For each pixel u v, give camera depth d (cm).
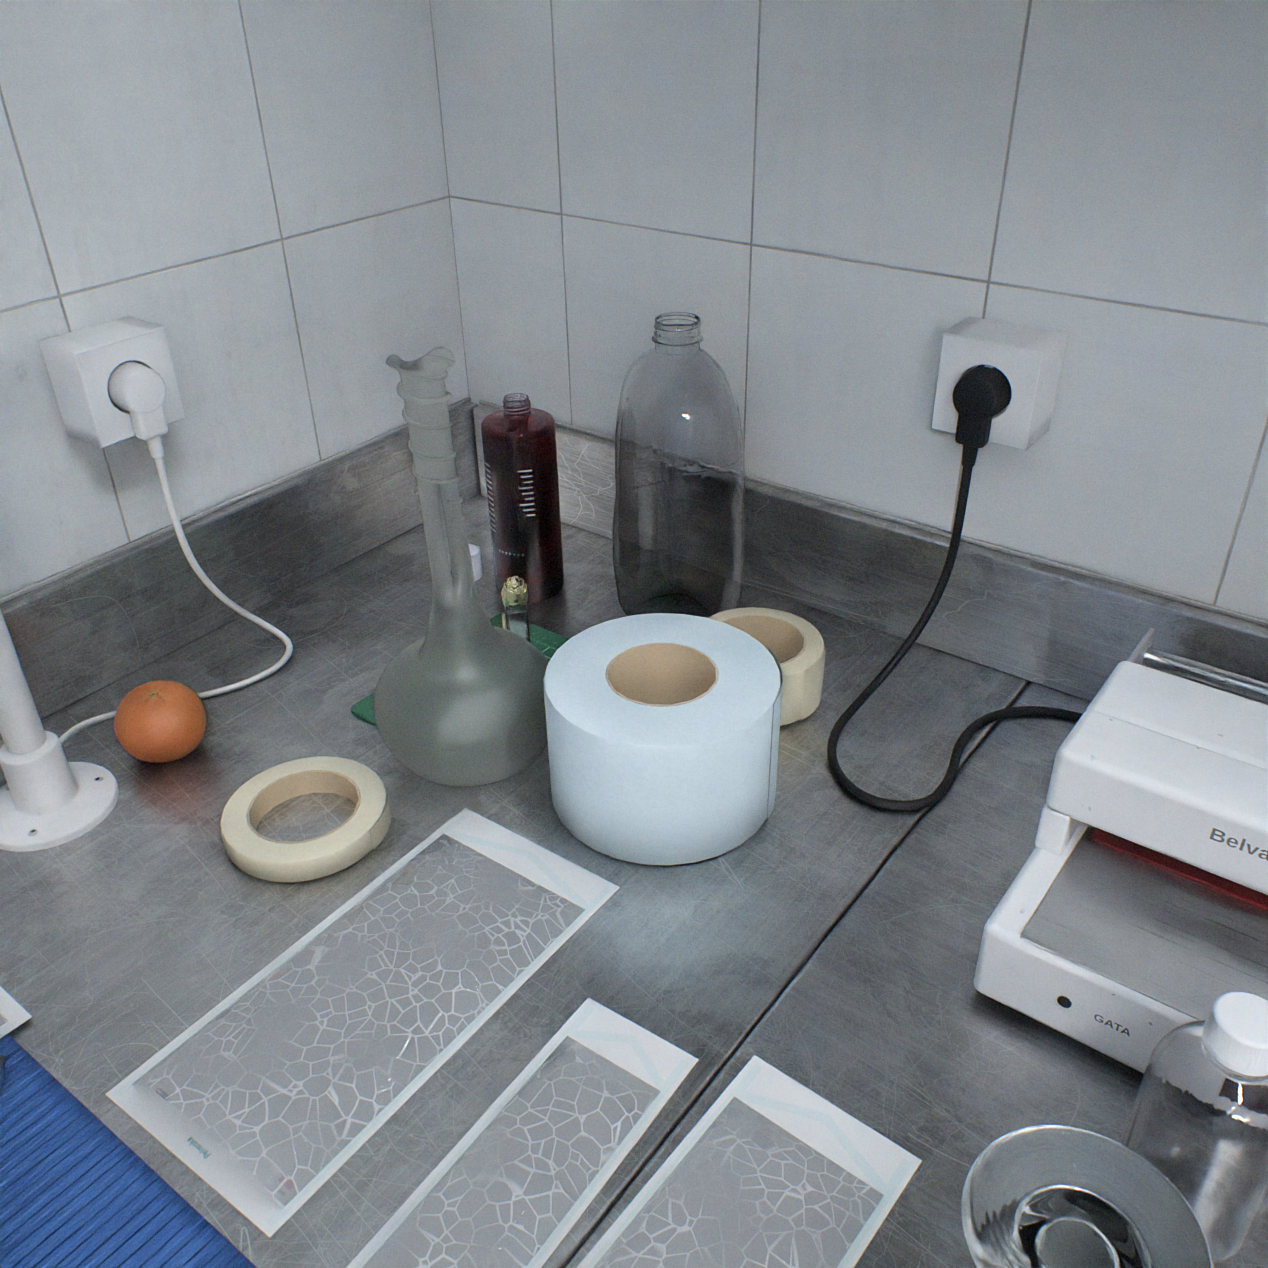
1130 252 76.6
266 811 81.0
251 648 99.2
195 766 85.6
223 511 99.2
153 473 94.7
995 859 75.8
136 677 95.8
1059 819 65.9
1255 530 79.5
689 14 88.1
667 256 98.9
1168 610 83.2
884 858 76.2
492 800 81.7
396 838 78.6
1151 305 77.2
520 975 68.2
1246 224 71.9
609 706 74.1
